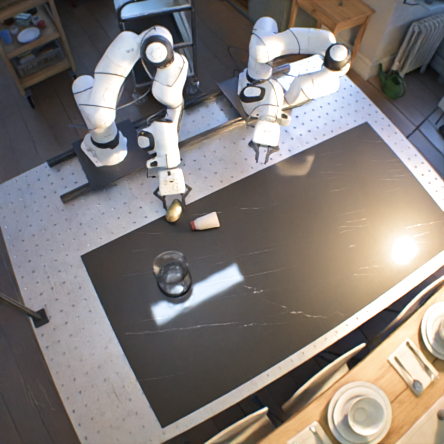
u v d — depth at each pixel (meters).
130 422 1.219
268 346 1.355
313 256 1.518
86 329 1.360
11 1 2.175
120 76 1.279
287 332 1.379
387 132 1.830
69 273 1.455
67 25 3.396
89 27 3.376
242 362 1.326
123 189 1.633
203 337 1.363
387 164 1.736
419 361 1.387
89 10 3.513
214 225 1.523
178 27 2.651
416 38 2.770
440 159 2.787
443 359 1.370
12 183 1.633
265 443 1.255
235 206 1.609
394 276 1.487
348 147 1.771
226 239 1.540
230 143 1.759
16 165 2.641
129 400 1.254
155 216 1.580
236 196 1.630
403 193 1.667
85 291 1.426
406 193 1.667
